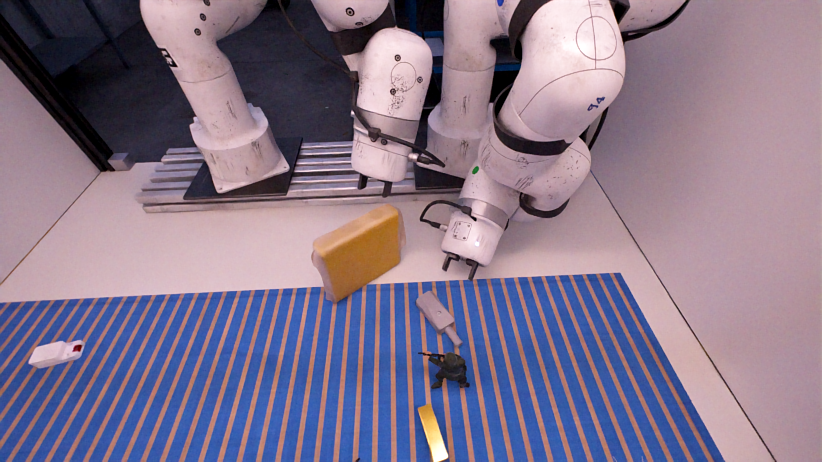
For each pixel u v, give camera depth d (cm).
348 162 66.2
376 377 42.8
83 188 67.9
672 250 49.0
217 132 55.4
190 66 47.7
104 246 58.2
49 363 44.3
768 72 35.4
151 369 44.1
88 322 48.7
